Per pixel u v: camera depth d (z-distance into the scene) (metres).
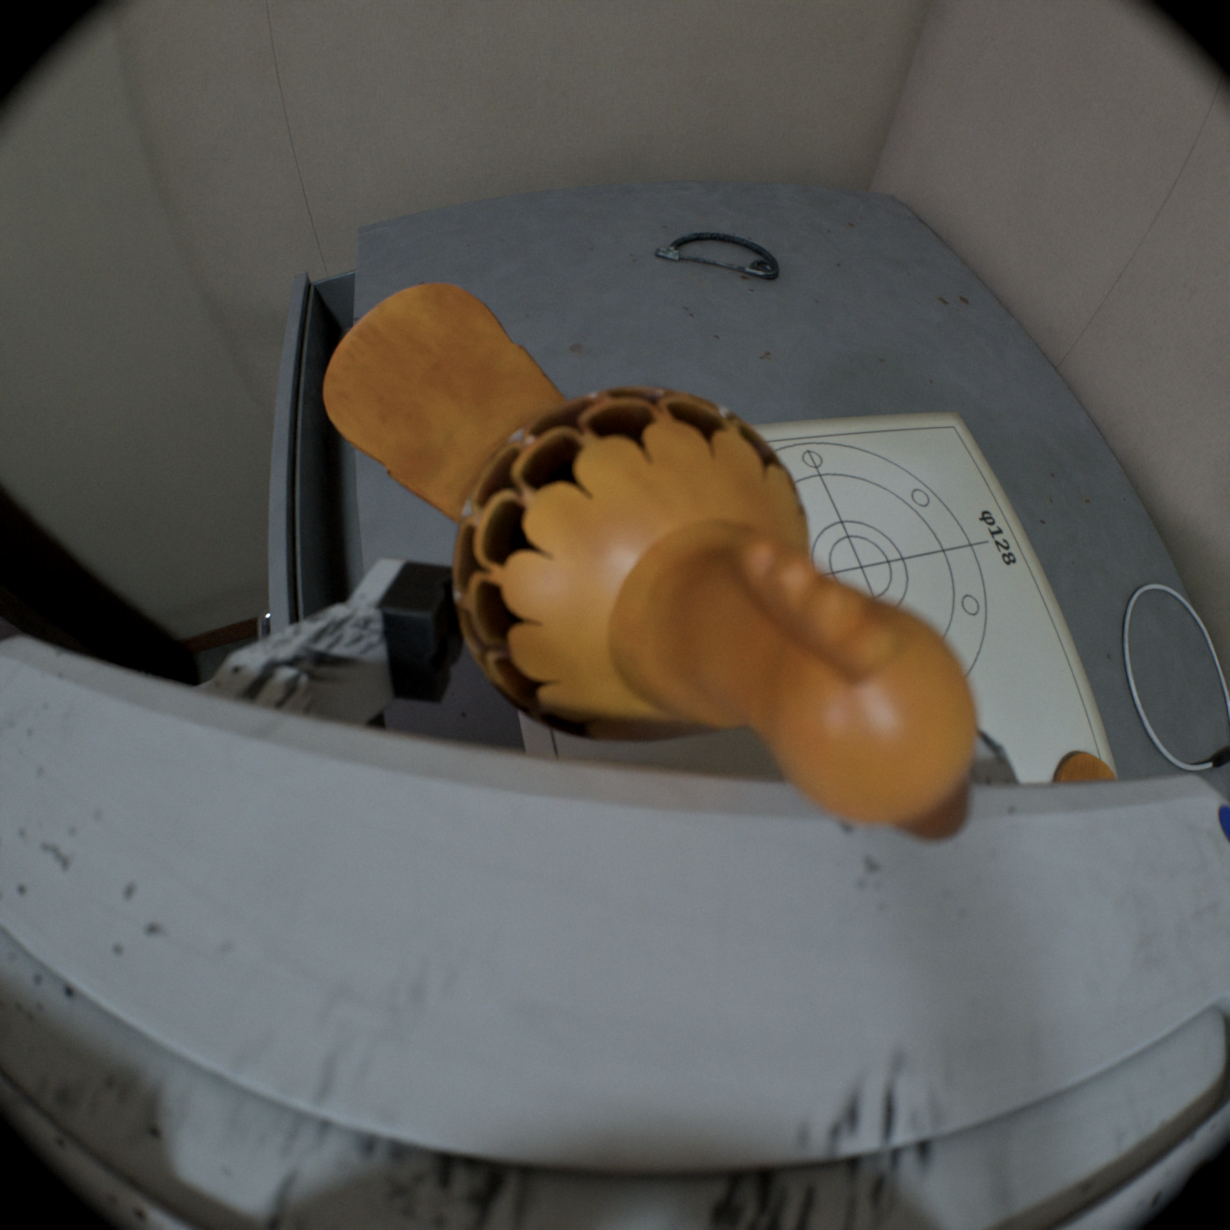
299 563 0.302
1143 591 0.302
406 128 0.366
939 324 0.388
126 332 0.406
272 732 0.052
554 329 0.344
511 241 0.386
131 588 0.756
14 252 0.233
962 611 0.284
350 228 0.439
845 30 0.335
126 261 0.339
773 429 0.322
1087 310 0.342
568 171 0.461
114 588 0.735
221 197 0.343
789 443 0.318
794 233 0.421
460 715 0.246
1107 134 0.224
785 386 0.338
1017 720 0.261
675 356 0.340
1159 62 0.118
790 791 0.055
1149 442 0.327
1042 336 0.404
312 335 0.392
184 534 0.713
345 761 0.050
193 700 0.053
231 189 0.342
